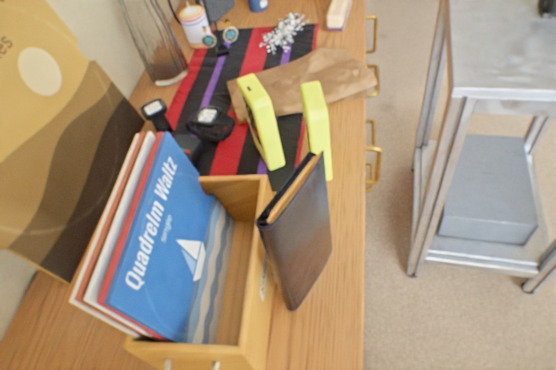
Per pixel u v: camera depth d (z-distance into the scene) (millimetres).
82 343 482
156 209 373
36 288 540
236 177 474
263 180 465
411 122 1592
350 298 467
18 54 497
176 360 390
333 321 454
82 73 590
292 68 737
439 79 1103
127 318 329
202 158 640
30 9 519
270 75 727
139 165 388
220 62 793
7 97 478
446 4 844
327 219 438
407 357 1076
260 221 322
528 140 1202
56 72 547
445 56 1043
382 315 1154
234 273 500
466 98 647
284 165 604
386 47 1910
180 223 410
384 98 1699
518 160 1108
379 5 2143
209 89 745
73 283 536
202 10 788
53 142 532
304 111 512
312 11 859
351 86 661
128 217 349
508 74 636
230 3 892
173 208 401
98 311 327
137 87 786
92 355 471
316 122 475
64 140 549
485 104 649
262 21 864
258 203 446
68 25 614
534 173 1204
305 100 485
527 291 1117
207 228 465
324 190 394
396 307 1162
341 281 481
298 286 435
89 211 577
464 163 1129
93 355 471
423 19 2005
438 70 1082
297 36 807
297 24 823
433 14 2019
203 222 457
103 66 702
